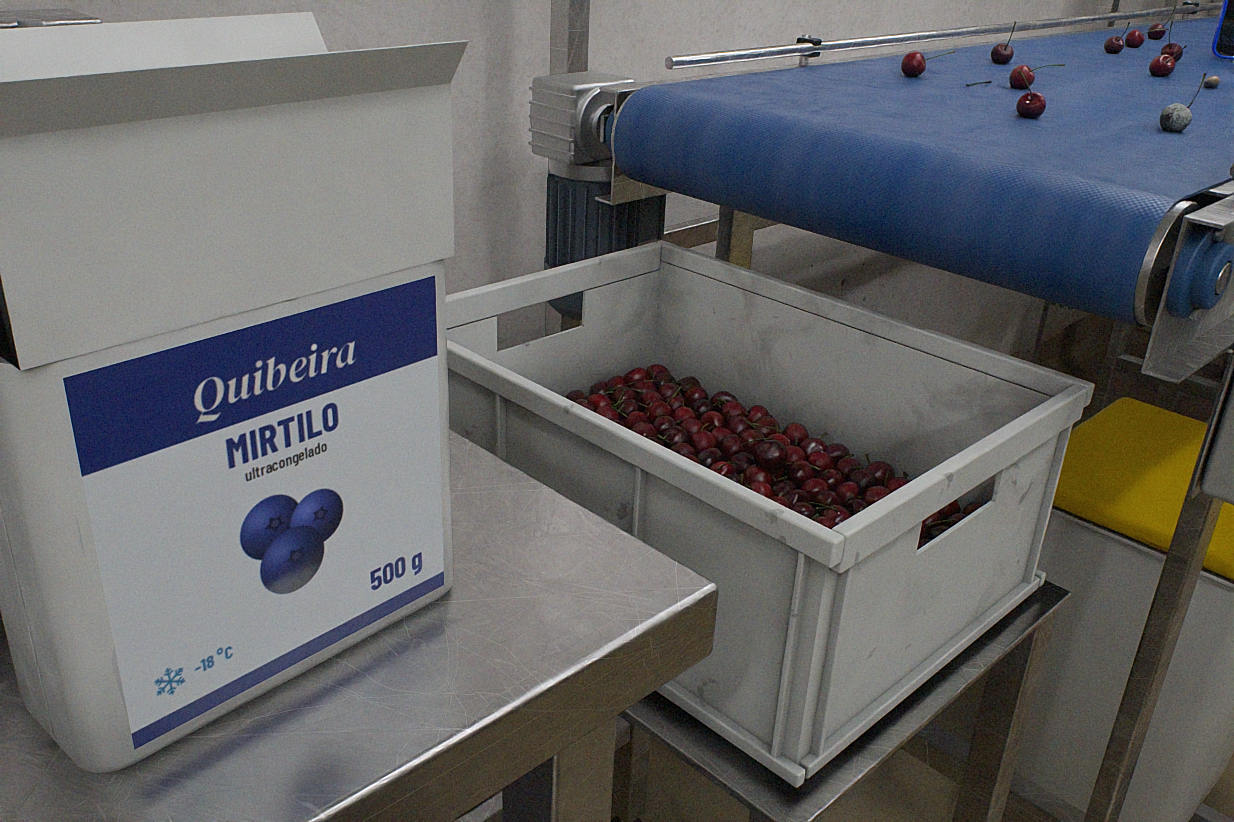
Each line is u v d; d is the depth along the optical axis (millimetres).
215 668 377
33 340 295
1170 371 677
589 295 922
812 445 860
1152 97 1010
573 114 974
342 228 360
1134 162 746
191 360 332
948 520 763
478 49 1162
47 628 342
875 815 1335
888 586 615
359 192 360
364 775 369
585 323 930
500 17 1168
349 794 361
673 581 480
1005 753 846
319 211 351
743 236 1138
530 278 868
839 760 636
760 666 607
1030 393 752
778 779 620
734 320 929
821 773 626
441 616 450
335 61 329
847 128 812
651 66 1352
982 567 713
